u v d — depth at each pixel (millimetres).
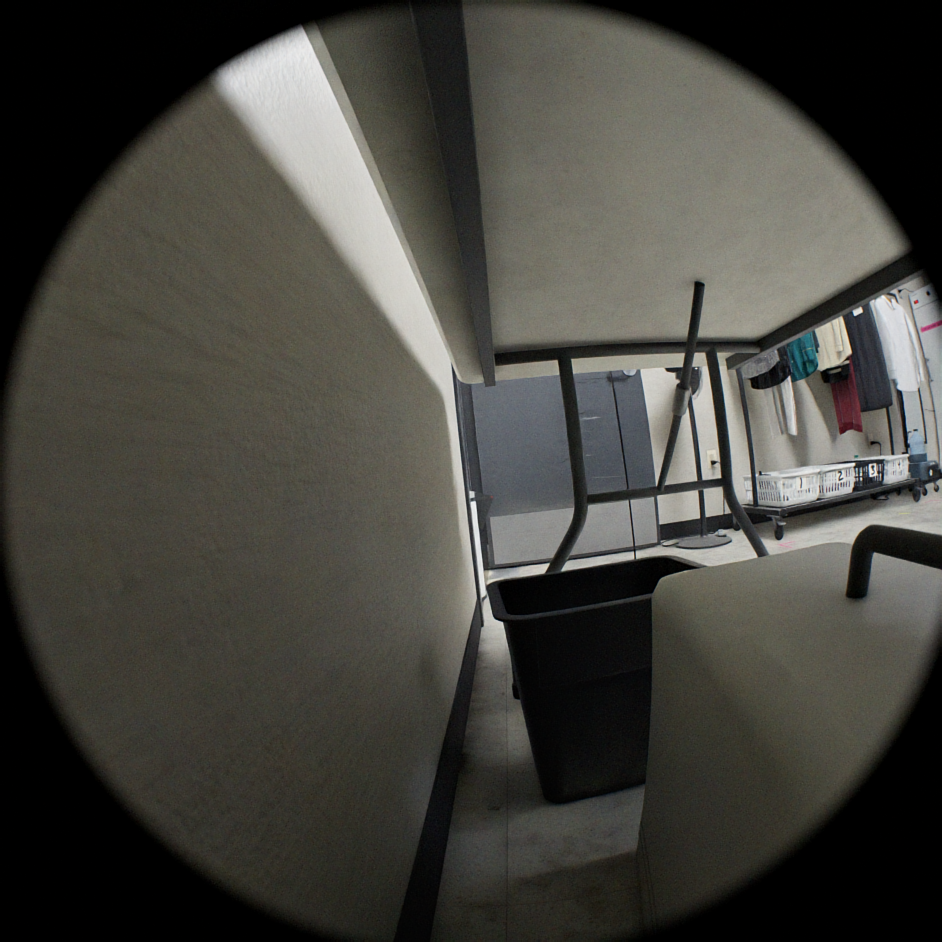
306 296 267
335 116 298
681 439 2501
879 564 209
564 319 670
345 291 354
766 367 2023
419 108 206
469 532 1371
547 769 469
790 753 94
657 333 761
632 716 464
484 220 367
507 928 253
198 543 143
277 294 223
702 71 152
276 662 185
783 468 2465
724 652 179
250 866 103
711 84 163
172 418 132
